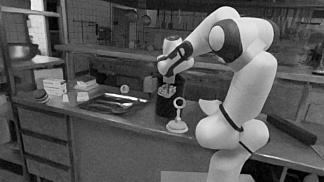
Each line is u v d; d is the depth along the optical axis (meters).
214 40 0.549
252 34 0.536
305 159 1.051
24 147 1.734
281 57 5.101
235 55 0.541
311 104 2.501
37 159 1.686
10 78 1.566
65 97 1.611
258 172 1.564
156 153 1.310
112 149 1.449
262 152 1.083
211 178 0.741
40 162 1.670
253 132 0.660
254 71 0.527
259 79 0.529
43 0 5.739
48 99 1.505
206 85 2.858
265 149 1.114
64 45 1.840
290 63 4.430
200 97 2.937
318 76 1.269
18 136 1.725
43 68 6.290
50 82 1.646
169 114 1.399
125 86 1.819
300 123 1.487
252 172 1.746
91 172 1.587
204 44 0.710
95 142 1.483
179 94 1.374
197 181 0.935
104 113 1.407
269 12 4.945
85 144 1.521
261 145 0.680
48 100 1.509
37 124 1.598
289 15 4.801
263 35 0.552
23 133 1.636
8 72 1.545
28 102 1.523
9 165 2.128
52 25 8.749
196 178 0.953
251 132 0.659
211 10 5.347
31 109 1.528
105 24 6.436
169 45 0.939
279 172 1.143
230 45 0.526
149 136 1.290
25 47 1.740
